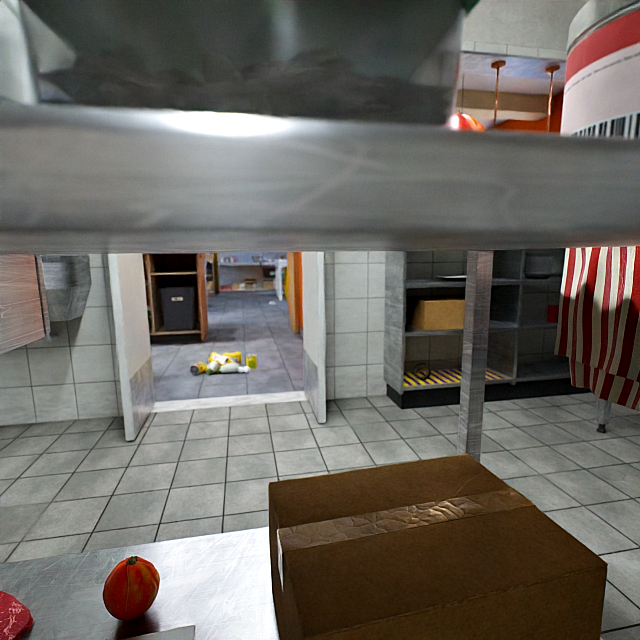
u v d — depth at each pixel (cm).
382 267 230.0
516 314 223.0
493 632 47.6
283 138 15.0
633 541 118.0
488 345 249.8
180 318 400.7
